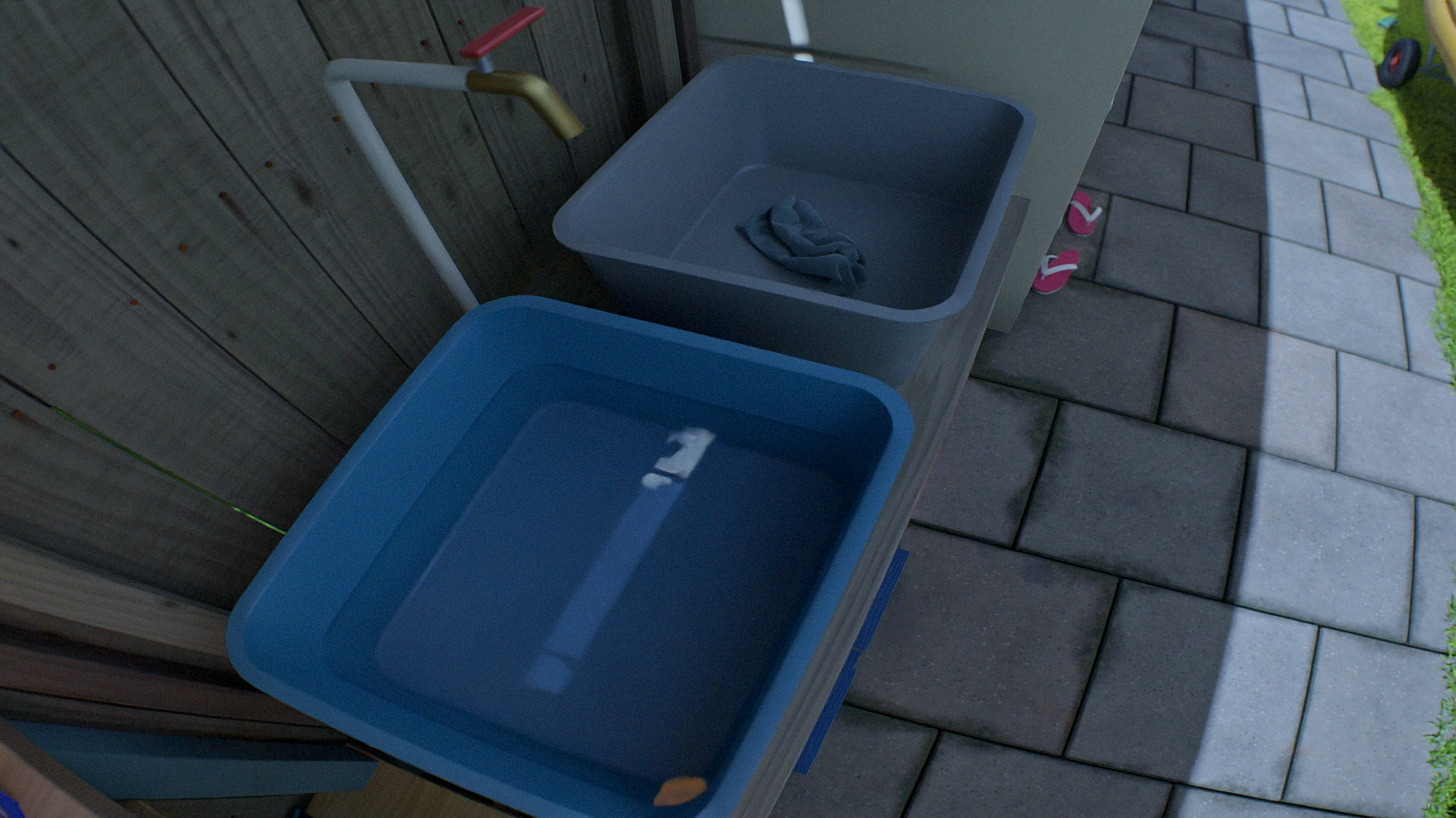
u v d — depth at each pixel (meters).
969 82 1.049
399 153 0.737
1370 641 1.181
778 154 1.123
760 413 0.757
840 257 0.960
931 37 0.995
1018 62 0.986
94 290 0.480
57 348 0.465
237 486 0.697
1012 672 1.197
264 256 0.630
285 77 0.560
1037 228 1.288
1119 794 1.064
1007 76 1.016
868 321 0.742
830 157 1.096
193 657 0.691
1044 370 1.549
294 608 0.592
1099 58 0.932
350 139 0.665
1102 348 1.580
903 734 1.143
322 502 0.603
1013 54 0.976
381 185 0.734
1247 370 1.541
